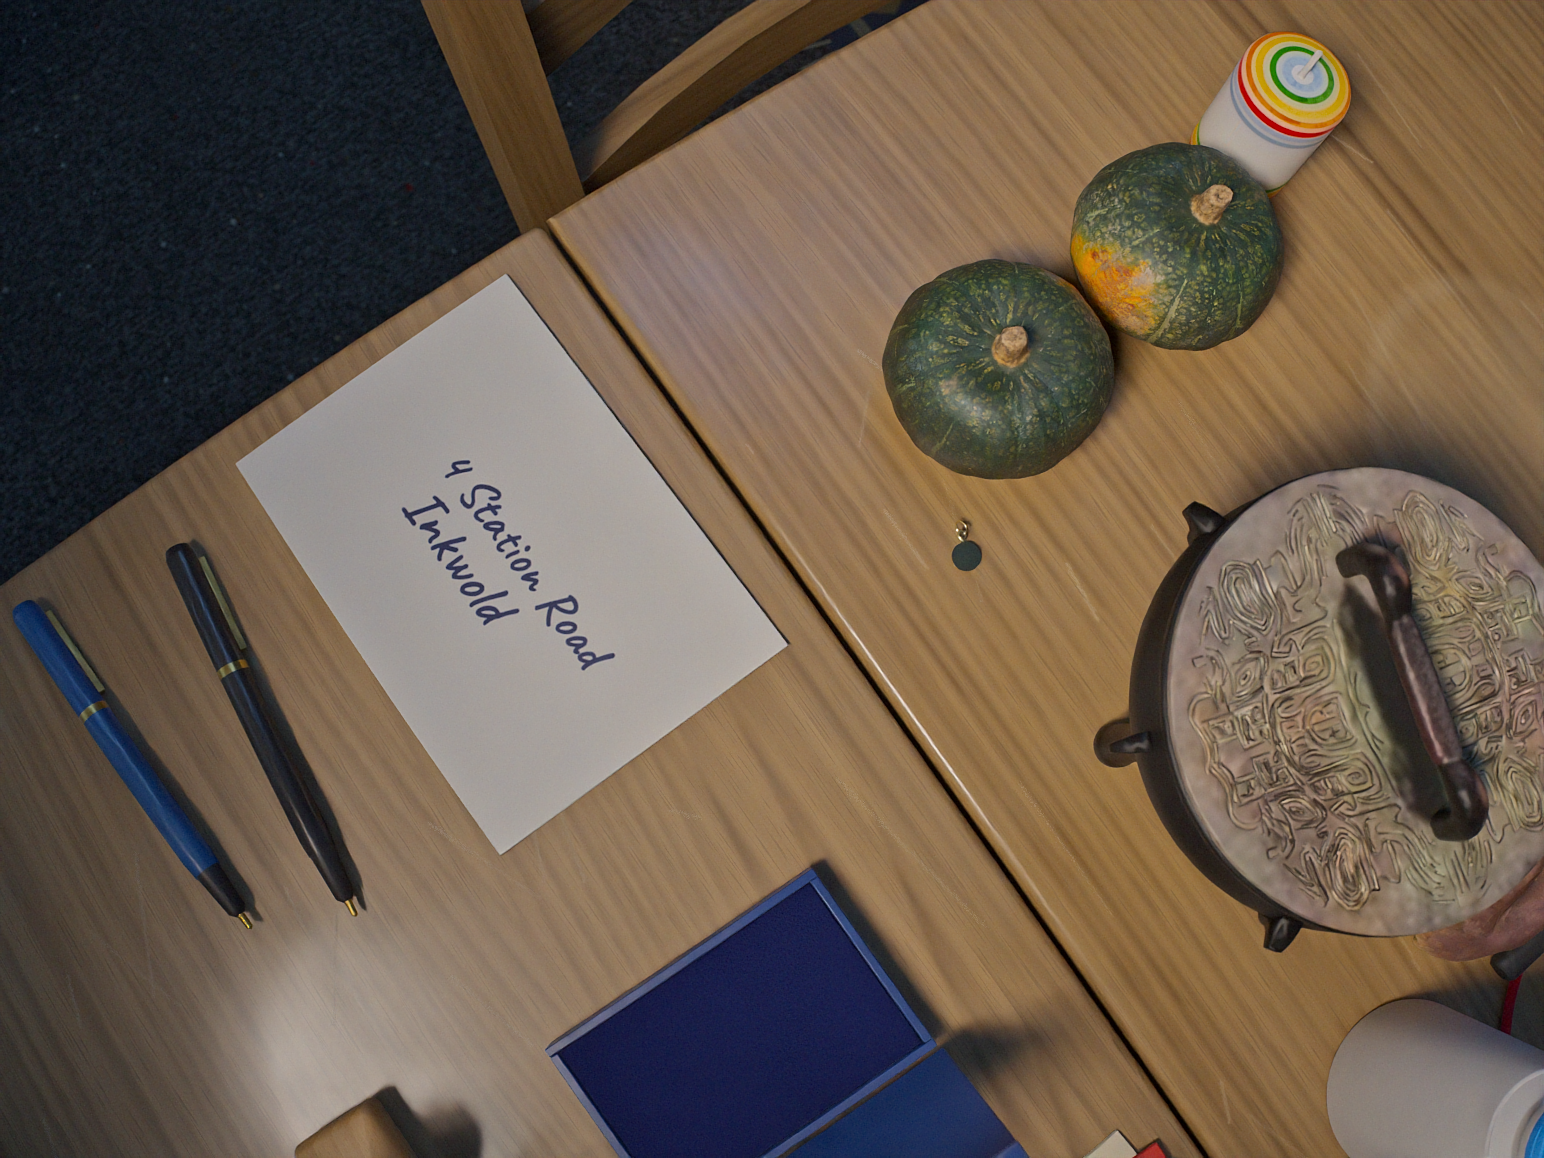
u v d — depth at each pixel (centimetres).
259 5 126.4
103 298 119.9
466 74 45.1
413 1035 37.3
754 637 39.5
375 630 39.3
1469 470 41.3
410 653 39.2
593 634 39.4
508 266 41.9
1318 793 28.4
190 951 37.5
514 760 38.7
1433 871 28.1
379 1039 37.2
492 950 37.8
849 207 42.5
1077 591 40.2
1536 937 37.1
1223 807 28.2
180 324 119.4
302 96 124.3
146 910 37.7
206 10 126.2
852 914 38.2
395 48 125.4
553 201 53.6
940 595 40.1
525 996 37.6
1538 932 36.3
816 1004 36.6
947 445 37.5
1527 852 28.1
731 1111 36.0
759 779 38.9
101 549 39.8
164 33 125.7
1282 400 41.6
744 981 36.7
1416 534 29.6
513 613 39.5
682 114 57.8
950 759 39.1
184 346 119.0
